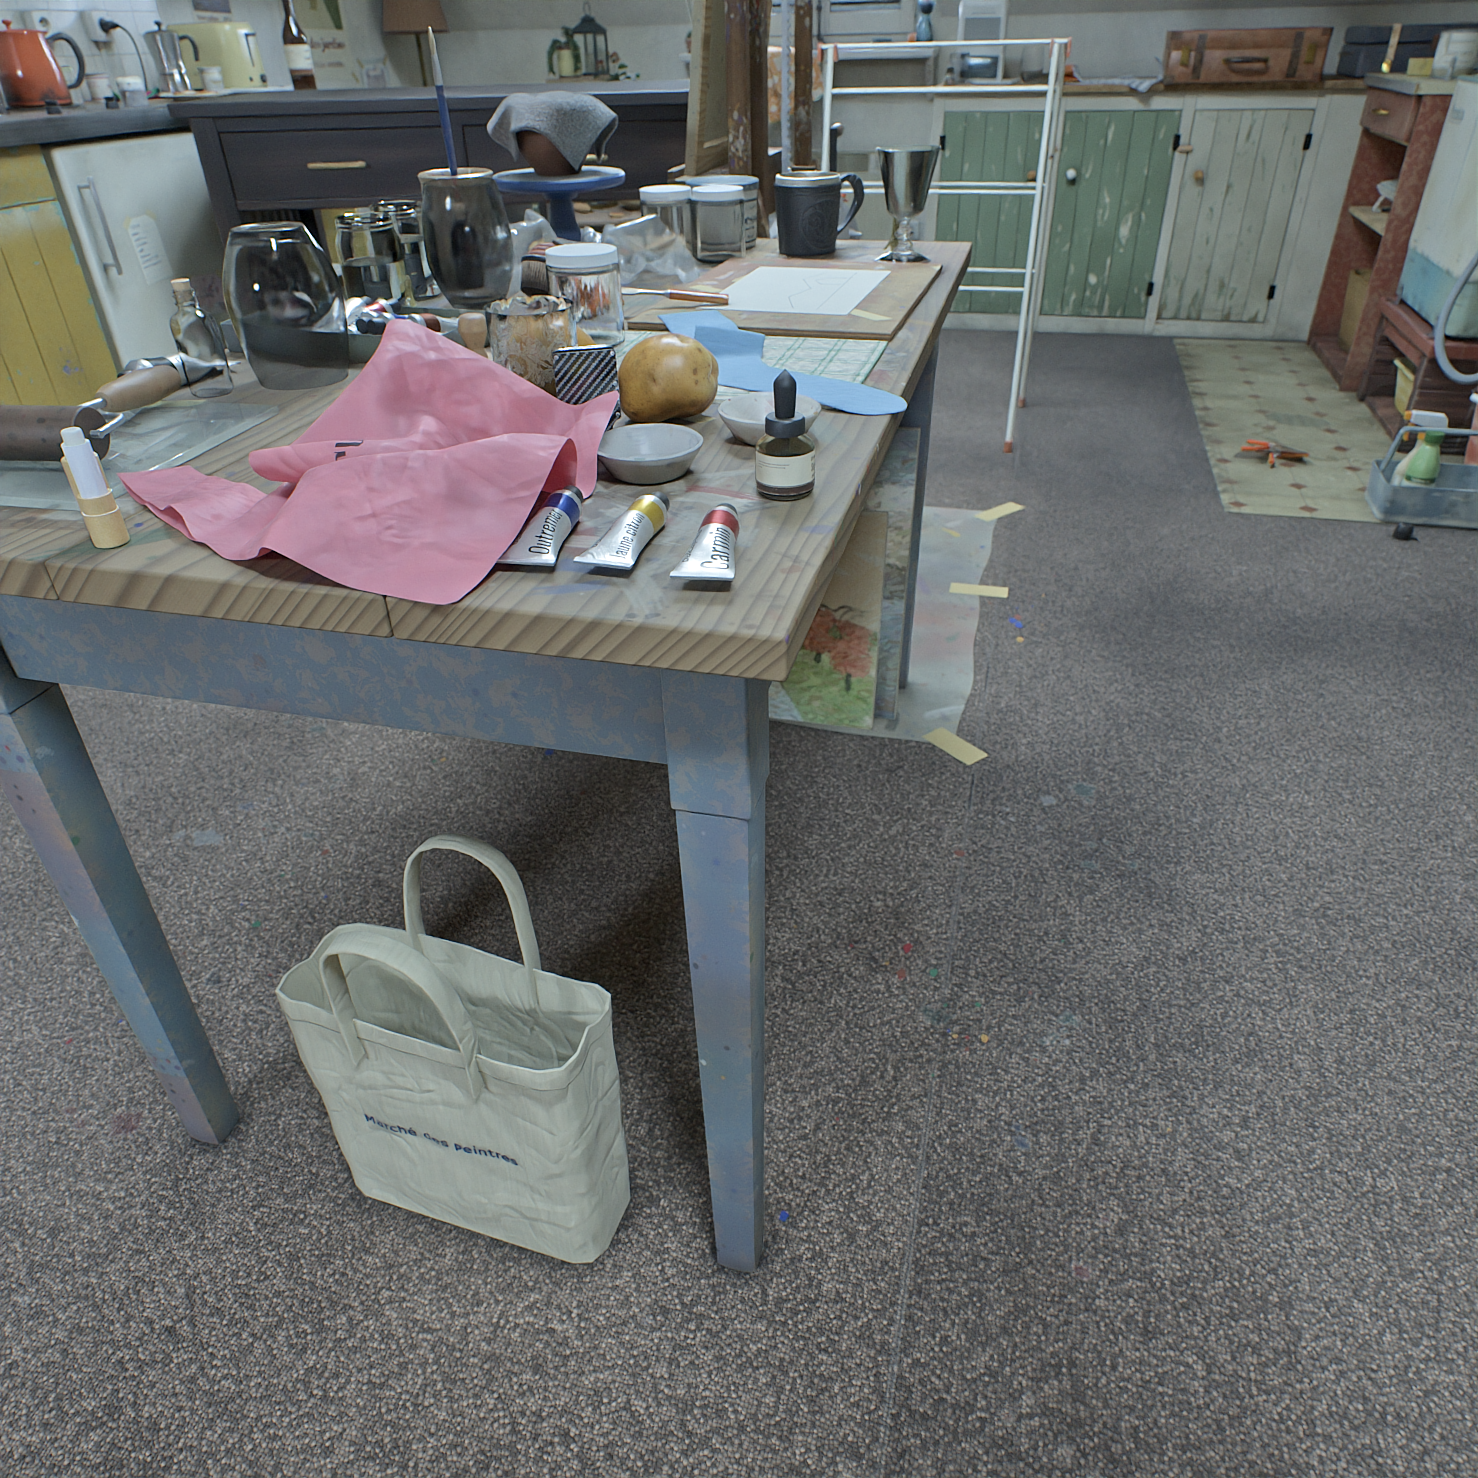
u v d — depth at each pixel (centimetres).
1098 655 206.6
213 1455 93.1
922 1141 117.6
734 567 63.3
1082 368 377.2
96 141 251.5
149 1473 92.0
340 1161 117.2
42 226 240.6
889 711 188.2
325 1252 108.4
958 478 288.8
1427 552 242.5
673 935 145.3
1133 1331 100.1
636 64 459.1
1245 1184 112.4
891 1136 118.2
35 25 289.9
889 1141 117.7
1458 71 309.7
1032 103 382.4
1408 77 324.8
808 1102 122.2
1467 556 240.3
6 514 76.4
